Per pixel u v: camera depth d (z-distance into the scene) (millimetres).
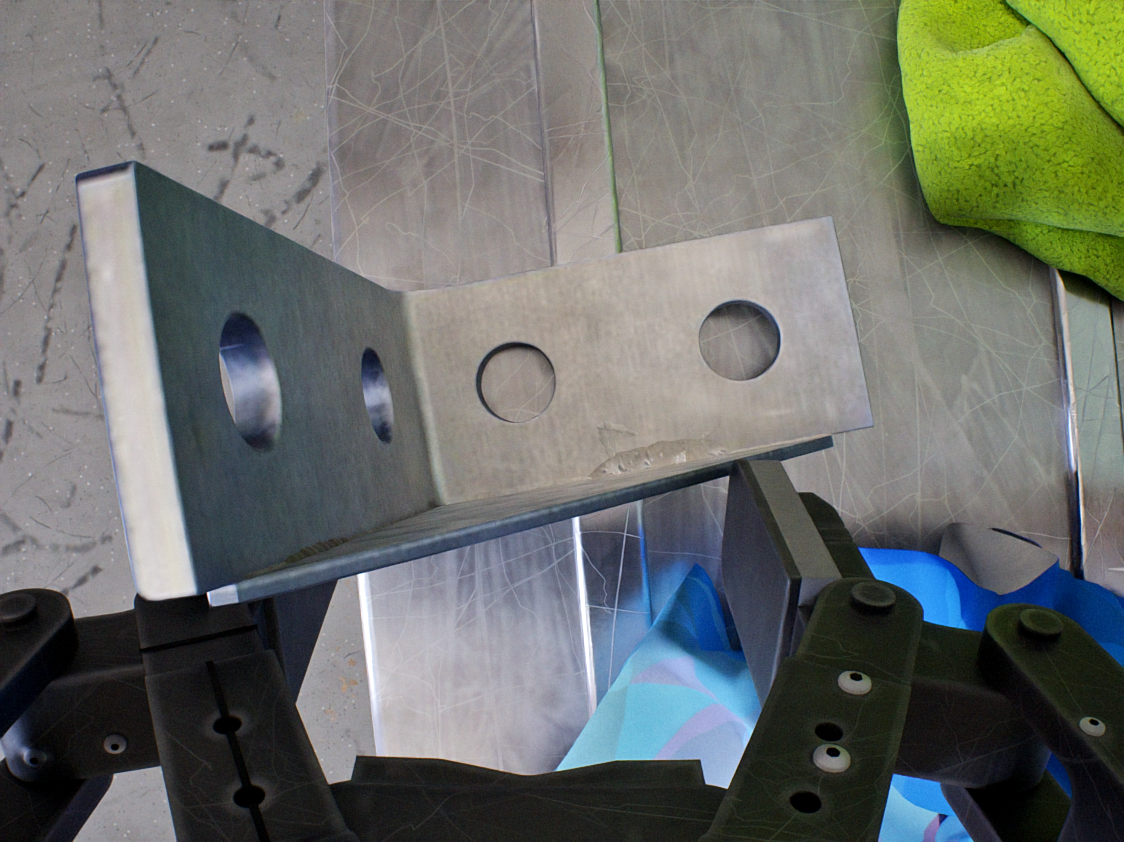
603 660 182
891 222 189
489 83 185
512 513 118
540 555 184
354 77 184
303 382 116
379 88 184
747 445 174
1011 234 183
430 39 185
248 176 968
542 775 81
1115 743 83
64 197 955
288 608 116
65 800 95
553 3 183
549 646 184
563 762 165
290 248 119
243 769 70
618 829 75
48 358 952
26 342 951
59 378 952
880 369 189
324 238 971
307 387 117
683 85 187
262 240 110
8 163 952
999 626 101
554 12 183
